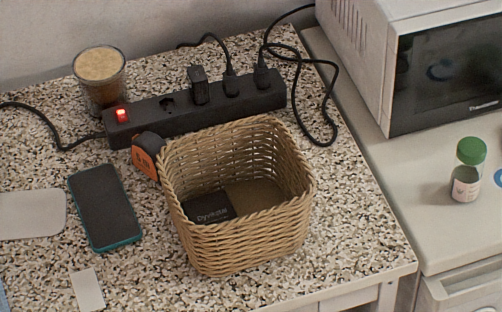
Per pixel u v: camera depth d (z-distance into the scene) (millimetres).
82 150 1463
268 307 1267
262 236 1262
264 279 1293
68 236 1353
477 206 1389
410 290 1432
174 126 1458
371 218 1356
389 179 1429
